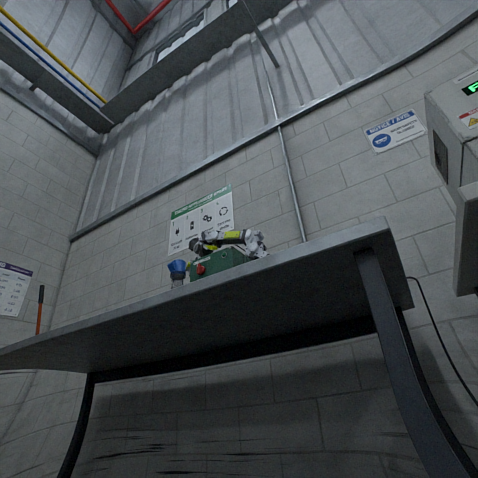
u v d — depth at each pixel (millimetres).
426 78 1661
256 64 2845
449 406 1007
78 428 1672
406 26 1939
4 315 2442
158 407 1647
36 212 2988
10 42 3129
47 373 2391
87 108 3732
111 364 1639
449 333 1084
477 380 1002
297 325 1183
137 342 1243
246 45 3109
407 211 1386
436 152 1069
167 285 2065
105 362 1585
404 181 1461
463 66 1573
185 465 1407
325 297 932
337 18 2428
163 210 2516
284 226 1742
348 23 2311
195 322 1058
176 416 1558
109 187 3325
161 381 1720
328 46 2358
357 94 1901
